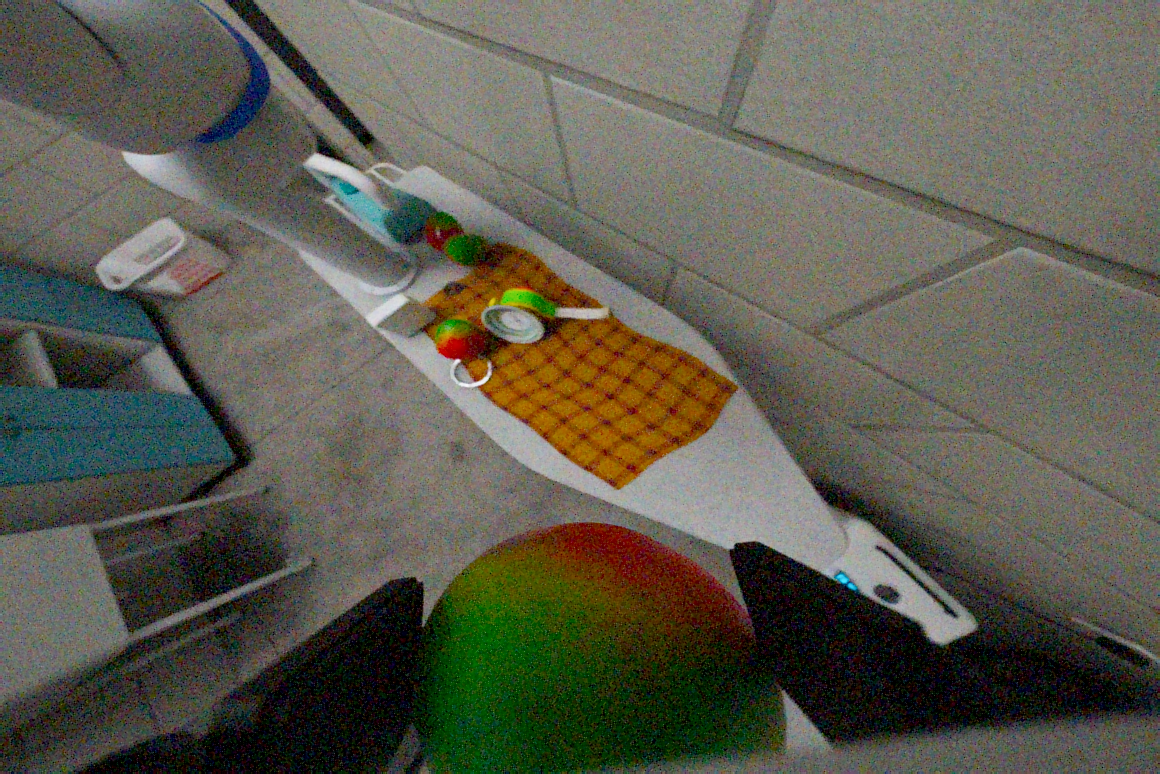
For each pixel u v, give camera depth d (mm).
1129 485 285
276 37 1493
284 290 1834
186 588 1363
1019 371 260
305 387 1602
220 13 1200
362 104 808
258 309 1826
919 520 740
